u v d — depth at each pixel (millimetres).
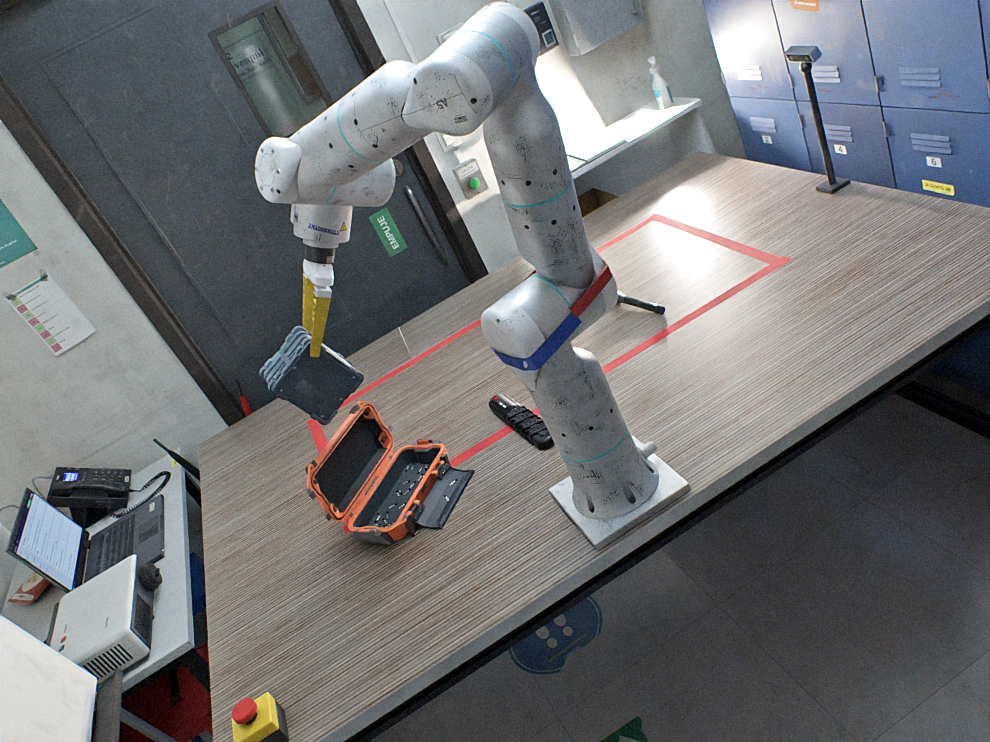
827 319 1583
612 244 2289
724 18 2318
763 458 1372
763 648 1986
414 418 1948
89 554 2217
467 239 2737
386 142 1066
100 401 2481
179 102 2365
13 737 1333
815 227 1893
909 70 1834
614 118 2801
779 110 2328
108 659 1694
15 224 2234
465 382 1988
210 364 2642
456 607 1360
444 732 2179
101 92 2282
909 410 2429
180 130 2391
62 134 2282
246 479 2053
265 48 4226
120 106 2312
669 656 2080
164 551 2086
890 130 1988
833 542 2155
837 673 1854
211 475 2155
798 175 2154
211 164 2454
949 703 1697
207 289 2574
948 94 1778
